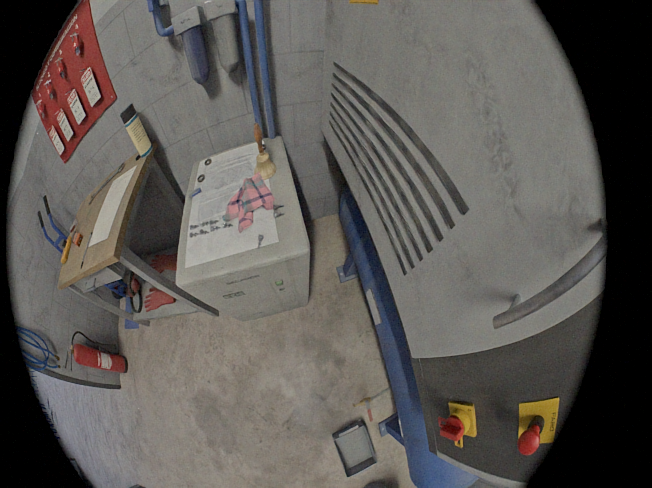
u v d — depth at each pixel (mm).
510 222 91
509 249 95
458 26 67
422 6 91
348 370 902
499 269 110
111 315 822
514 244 88
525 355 60
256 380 872
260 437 704
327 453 660
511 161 77
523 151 59
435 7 76
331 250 1251
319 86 618
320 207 1273
